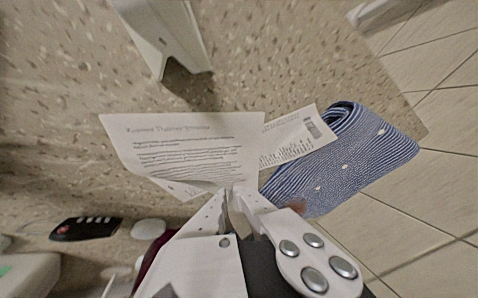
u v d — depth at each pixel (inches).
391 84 6.32
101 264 8.65
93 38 3.32
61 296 8.66
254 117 5.41
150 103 4.37
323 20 4.27
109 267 9.07
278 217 2.27
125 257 8.87
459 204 7.83
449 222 7.88
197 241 2.03
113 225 6.03
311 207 10.56
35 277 5.92
